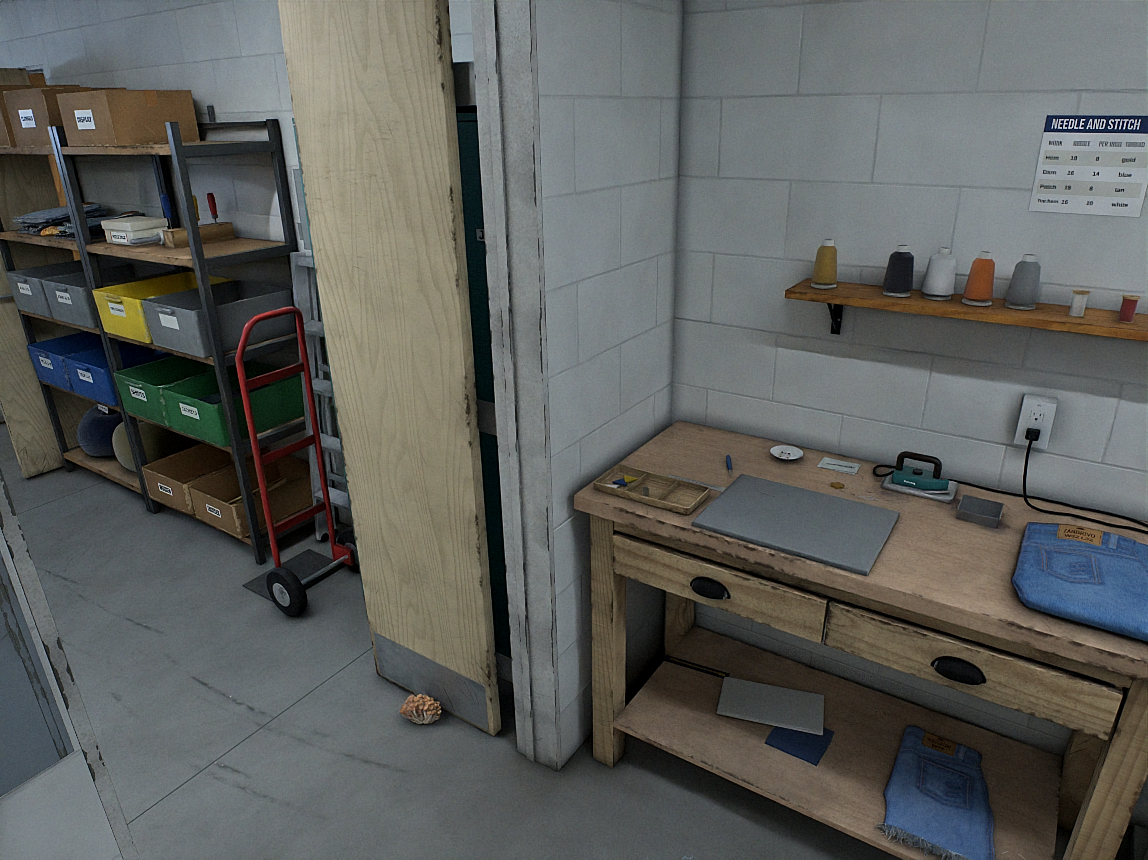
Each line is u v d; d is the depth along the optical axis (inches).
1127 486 68.93
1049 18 60.83
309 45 71.47
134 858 43.57
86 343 162.22
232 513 126.99
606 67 67.58
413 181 69.91
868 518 69.20
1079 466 70.64
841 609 63.56
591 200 69.85
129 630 113.25
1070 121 62.32
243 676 103.59
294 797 84.84
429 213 70.12
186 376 145.98
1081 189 63.46
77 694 38.95
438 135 66.52
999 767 78.08
